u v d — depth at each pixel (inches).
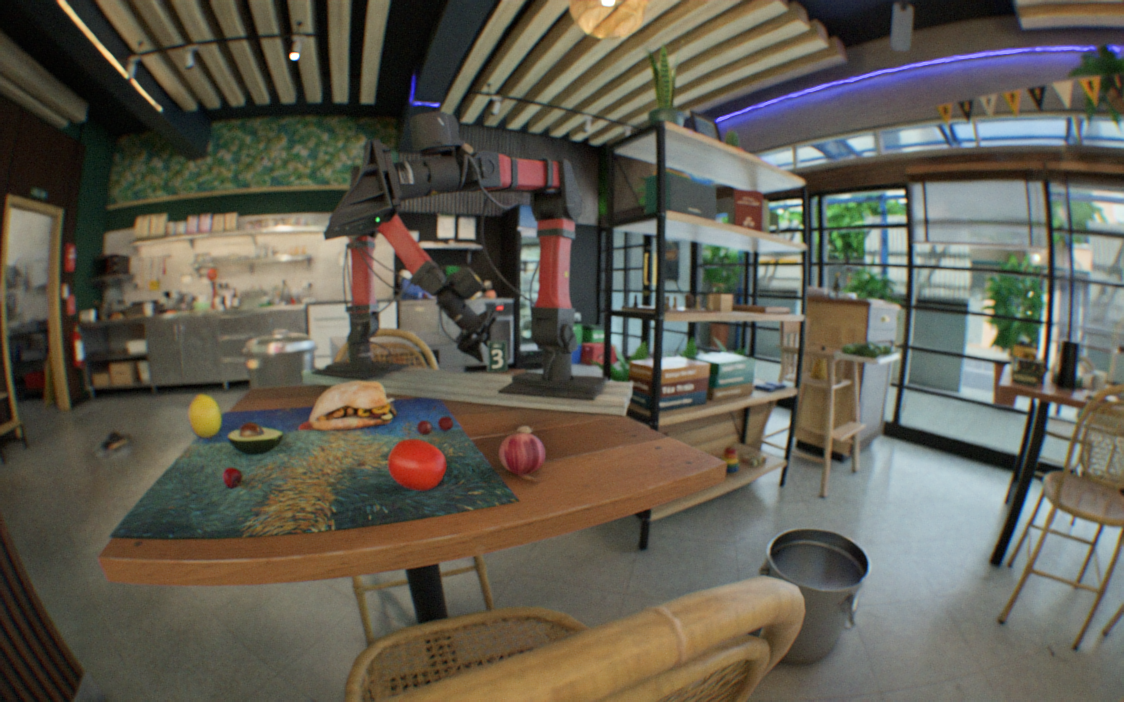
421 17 95.68
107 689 11.61
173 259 127.81
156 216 114.95
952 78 65.66
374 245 38.27
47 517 27.15
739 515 67.56
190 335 120.05
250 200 144.74
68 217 69.83
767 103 128.61
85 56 29.14
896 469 78.69
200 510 12.30
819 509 66.41
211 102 93.01
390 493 17.13
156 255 122.11
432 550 14.06
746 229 60.07
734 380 66.79
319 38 93.66
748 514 67.63
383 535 13.82
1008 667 18.74
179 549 9.49
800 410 93.15
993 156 61.25
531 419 29.54
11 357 60.59
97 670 12.59
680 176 56.69
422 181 20.07
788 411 132.89
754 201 63.60
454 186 21.91
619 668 4.29
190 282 134.27
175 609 28.72
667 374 58.59
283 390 34.04
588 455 23.08
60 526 27.93
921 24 65.75
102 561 6.82
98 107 65.49
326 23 86.67
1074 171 39.42
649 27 96.36
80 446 56.78
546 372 33.51
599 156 232.54
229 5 51.26
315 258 166.39
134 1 31.64
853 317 82.27
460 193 196.61
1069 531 33.78
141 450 67.48
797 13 74.35
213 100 92.31
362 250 36.67
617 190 220.38
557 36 100.51
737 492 76.54
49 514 28.19
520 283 191.13
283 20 77.53
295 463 18.84
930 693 21.84
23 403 65.32
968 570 38.32
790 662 32.76
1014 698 14.38
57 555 22.17
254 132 138.32
